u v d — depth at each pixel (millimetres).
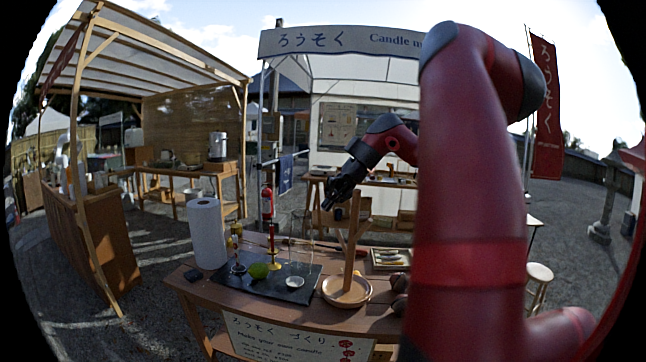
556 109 998
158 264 1714
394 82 2481
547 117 1038
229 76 2382
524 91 213
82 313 711
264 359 605
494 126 141
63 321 465
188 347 952
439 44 196
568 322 82
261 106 1326
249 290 602
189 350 931
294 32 1162
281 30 1174
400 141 611
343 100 2676
